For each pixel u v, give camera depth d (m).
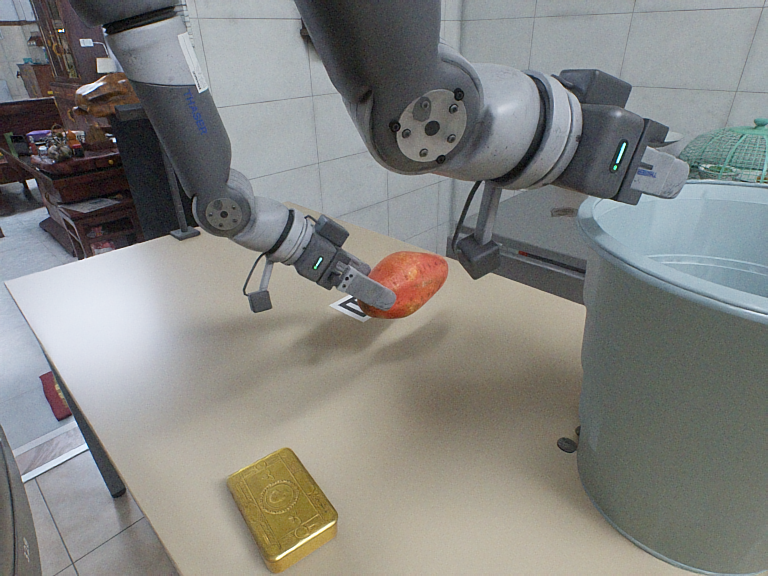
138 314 0.901
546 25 1.933
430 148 0.234
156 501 0.532
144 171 1.798
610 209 0.487
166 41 0.401
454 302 0.915
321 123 1.799
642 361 0.369
